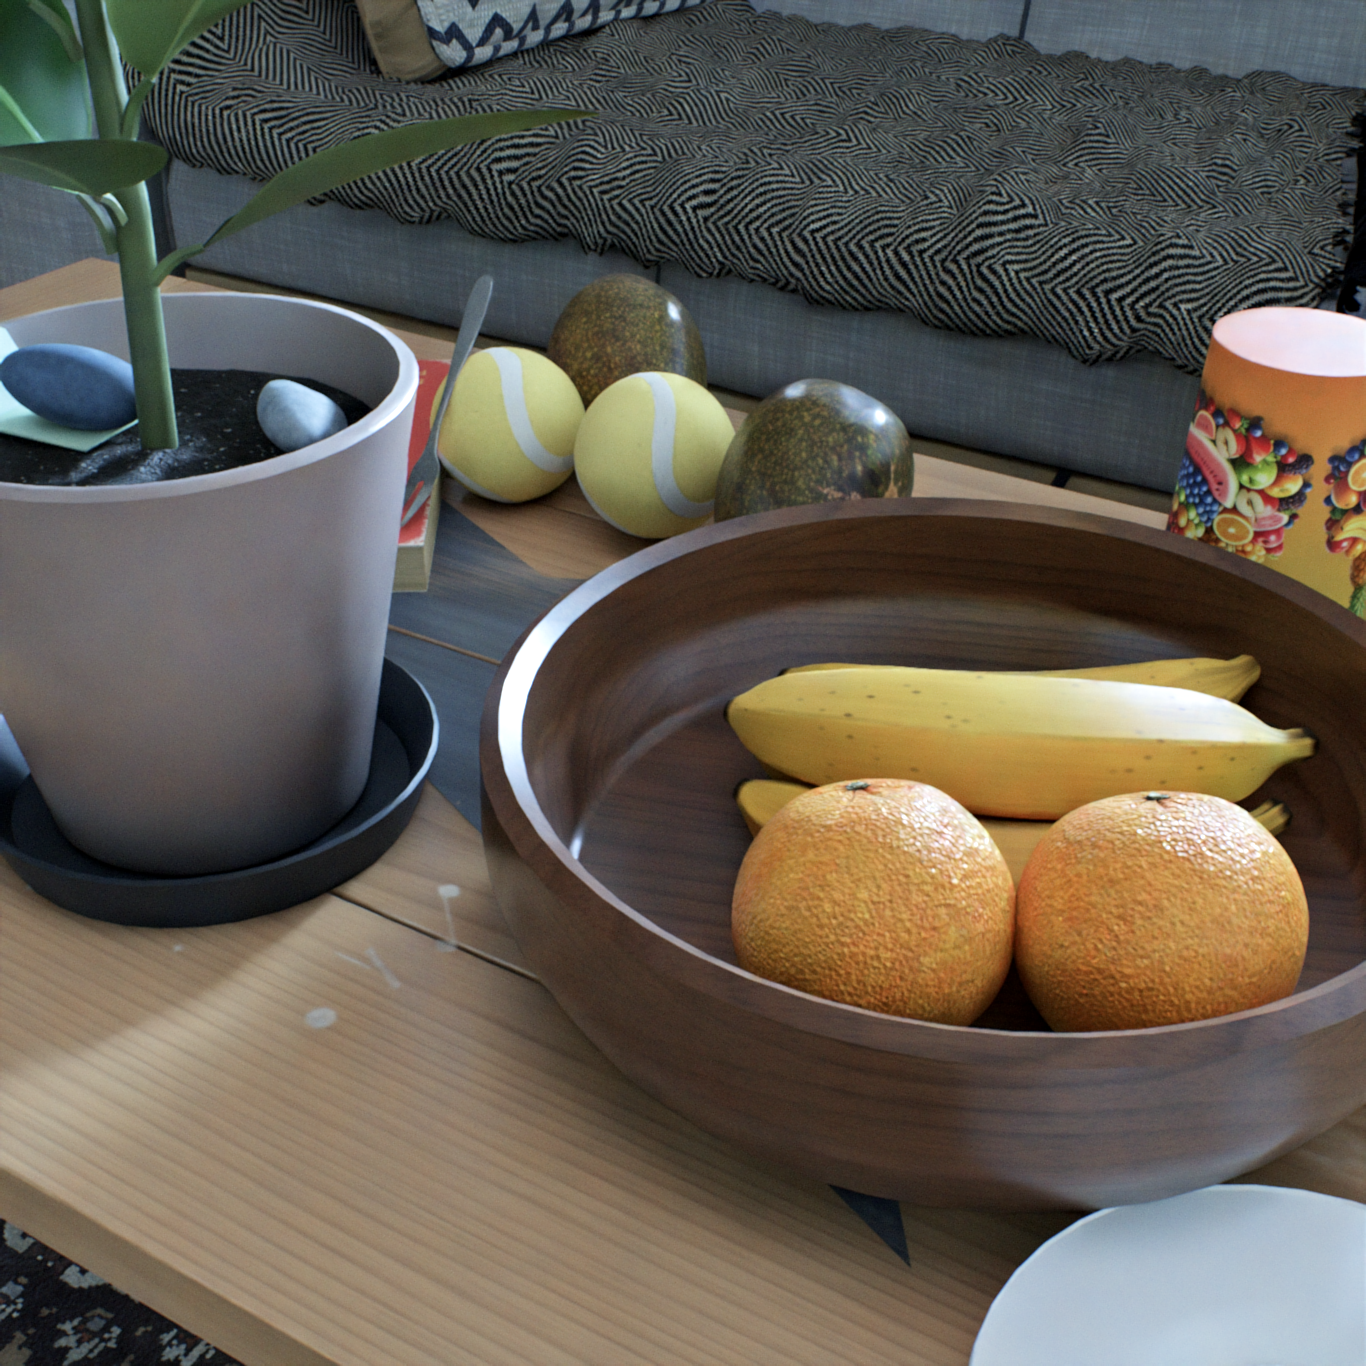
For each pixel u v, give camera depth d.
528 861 0.426
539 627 0.516
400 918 0.531
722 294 1.078
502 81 1.299
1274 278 0.928
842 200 1.045
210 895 0.515
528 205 1.116
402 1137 0.455
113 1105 0.464
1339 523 0.591
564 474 0.761
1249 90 1.269
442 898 0.539
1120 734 0.464
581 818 0.530
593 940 0.408
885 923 0.406
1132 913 0.403
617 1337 0.403
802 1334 0.404
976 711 0.469
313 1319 0.407
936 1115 0.377
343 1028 0.490
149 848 0.528
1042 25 1.495
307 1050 0.482
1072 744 0.462
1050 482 1.030
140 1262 0.428
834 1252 0.424
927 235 1.004
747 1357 0.399
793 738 0.489
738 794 0.512
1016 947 0.430
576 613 0.529
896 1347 0.401
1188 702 0.479
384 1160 0.449
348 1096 0.468
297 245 1.240
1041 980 0.420
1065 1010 0.417
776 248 1.040
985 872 0.420
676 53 1.338
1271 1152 0.400
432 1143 0.454
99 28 0.450
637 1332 0.404
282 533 0.469
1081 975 0.409
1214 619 0.567
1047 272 0.972
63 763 0.512
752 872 0.428
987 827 0.472
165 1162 0.447
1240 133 1.146
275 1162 0.448
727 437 0.714
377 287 1.220
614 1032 0.415
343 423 0.509
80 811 0.526
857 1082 0.379
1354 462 0.582
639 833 0.527
